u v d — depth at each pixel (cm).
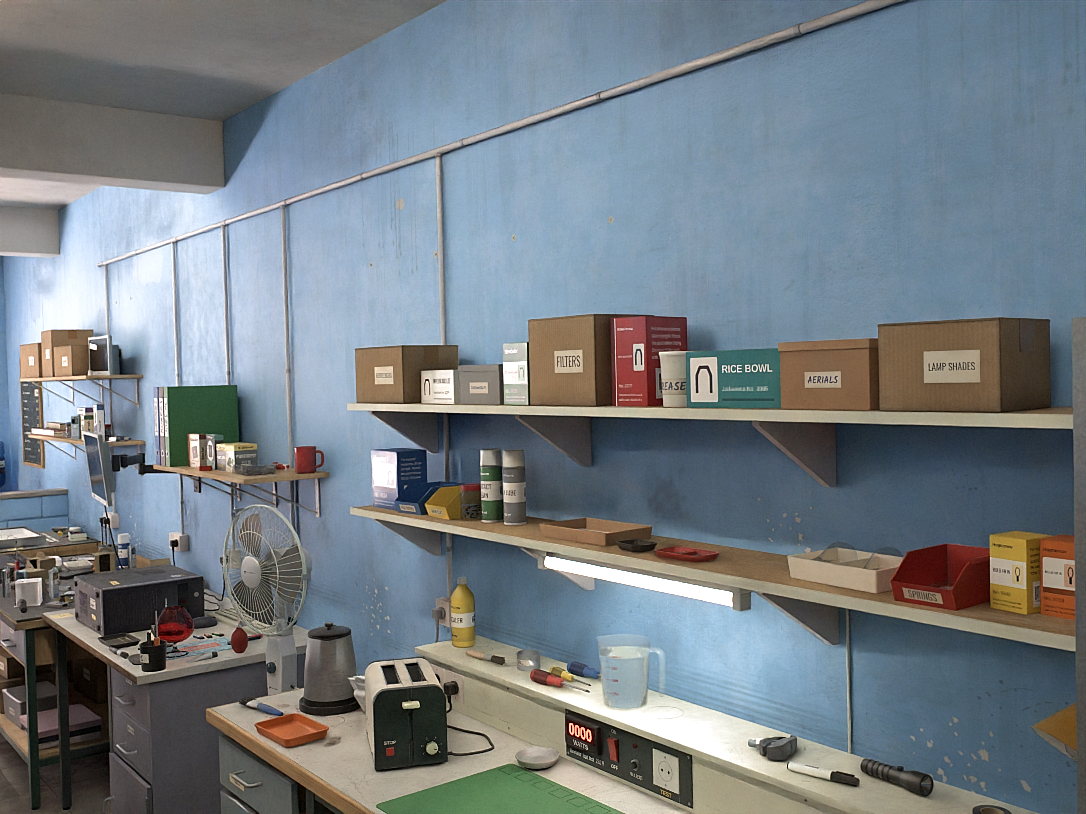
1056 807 177.5
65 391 671.8
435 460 327.6
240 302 444.1
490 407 259.6
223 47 352.4
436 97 319.8
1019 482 180.5
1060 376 174.4
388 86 342.0
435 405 279.5
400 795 229.6
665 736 221.4
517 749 255.9
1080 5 169.8
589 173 265.6
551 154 277.3
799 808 194.9
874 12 199.6
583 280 268.9
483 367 270.7
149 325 537.8
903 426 197.8
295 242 400.3
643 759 227.4
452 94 312.9
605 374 234.5
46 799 455.3
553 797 225.7
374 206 351.9
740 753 210.6
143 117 431.9
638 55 250.2
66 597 470.6
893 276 198.4
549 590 284.6
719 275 232.6
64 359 568.3
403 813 219.4
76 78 383.9
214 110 434.1
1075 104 170.9
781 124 217.7
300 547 319.6
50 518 670.1
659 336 228.6
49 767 493.3
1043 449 177.1
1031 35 176.2
